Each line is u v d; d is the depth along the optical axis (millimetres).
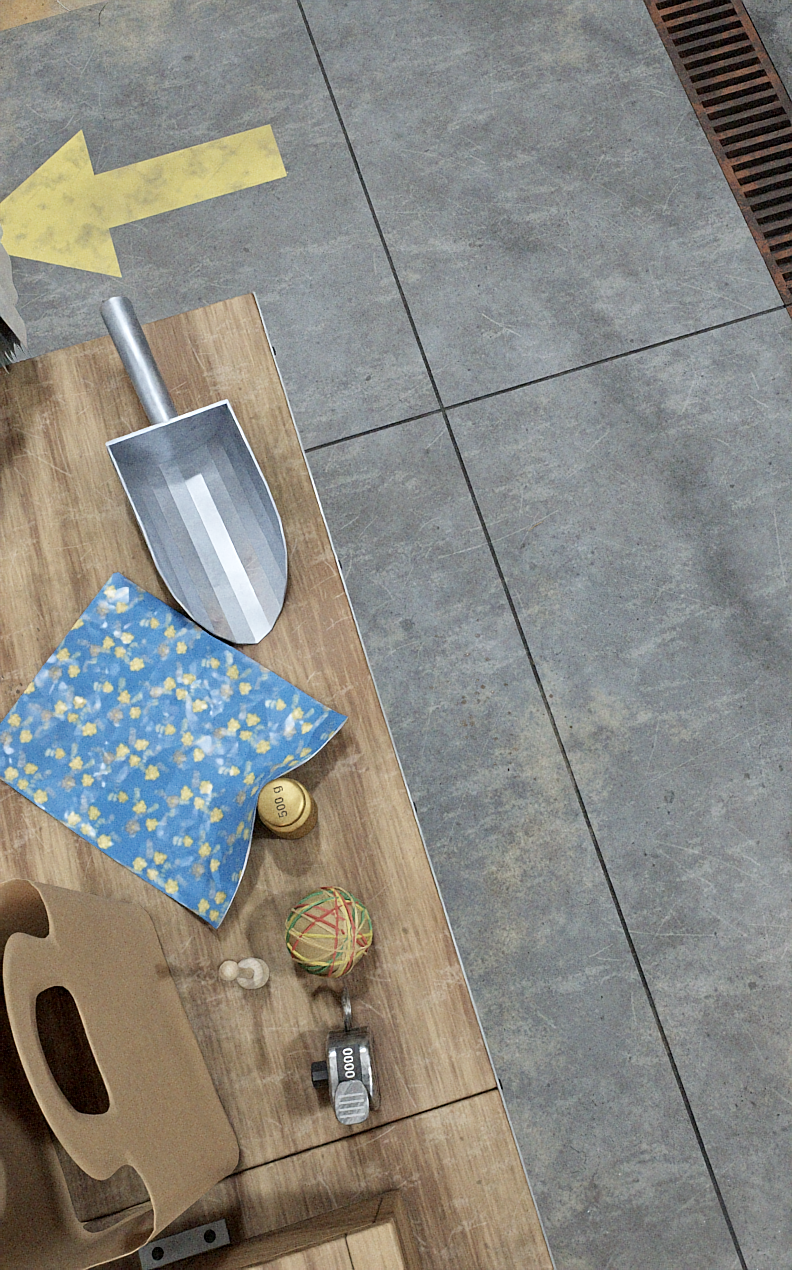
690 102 2007
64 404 979
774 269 1906
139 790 881
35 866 870
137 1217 750
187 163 2020
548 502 1809
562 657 1738
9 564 940
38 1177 768
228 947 847
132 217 1994
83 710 901
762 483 1801
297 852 863
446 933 842
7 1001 520
